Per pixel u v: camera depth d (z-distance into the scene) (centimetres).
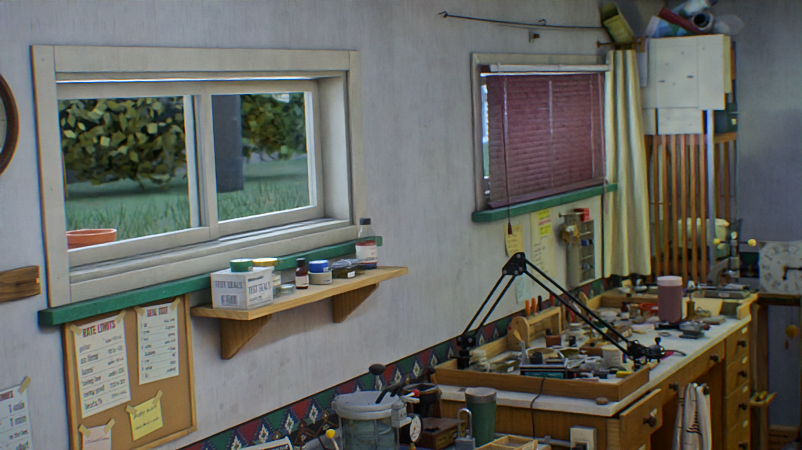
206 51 294.1
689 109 518.3
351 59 349.2
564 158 474.9
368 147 360.2
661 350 368.0
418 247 386.8
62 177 256.8
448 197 403.5
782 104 567.2
